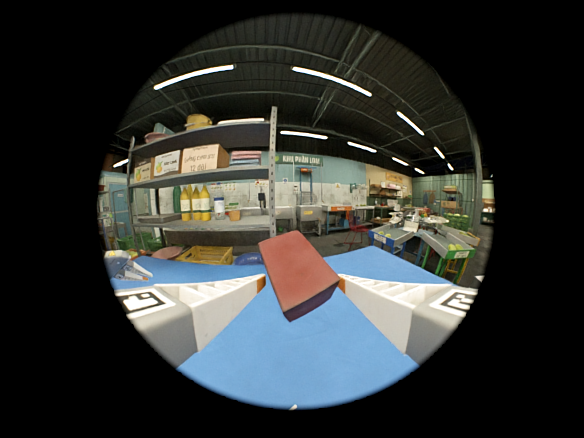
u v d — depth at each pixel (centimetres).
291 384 8.0
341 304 30.9
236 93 195.9
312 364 12.5
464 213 201.7
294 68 72.5
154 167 45.6
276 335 20.6
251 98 230.7
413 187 483.8
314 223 362.9
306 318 26.7
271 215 65.1
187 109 191.1
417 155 461.1
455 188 112.9
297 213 333.6
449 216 102.2
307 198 358.3
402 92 148.5
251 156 62.8
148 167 43.4
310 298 6.3
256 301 33.1
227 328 20.0
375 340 15.1
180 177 51.5
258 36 67.3
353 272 48.9
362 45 73.0
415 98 145.5
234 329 20.3
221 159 65.7
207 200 69.6
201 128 48.6
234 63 56.6
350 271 50.2
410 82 109.3
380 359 9.8
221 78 141.9
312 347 17.0
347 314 26.2
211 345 13.4
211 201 296.4
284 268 8.5
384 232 128.2
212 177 68.1
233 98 215.6
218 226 59.3
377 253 63.9
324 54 110.3
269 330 22.0
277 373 10.3
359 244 237.0
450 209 272.0
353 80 165.8
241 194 315.3
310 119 334.6
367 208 341.9
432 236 80.6
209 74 118.5
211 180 78.1
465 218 72.4
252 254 96.0
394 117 254.5
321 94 230.2
